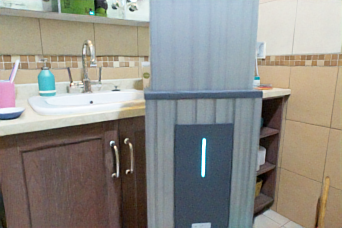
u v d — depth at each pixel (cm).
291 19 141.7
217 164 55.5
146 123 52.4
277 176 161.7
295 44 141.5
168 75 52.1
